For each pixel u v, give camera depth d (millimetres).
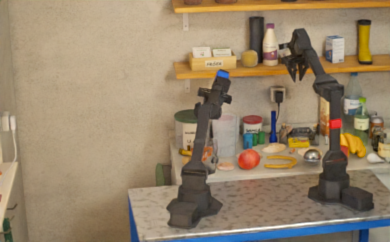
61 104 4222
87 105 4234
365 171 3809
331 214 3405
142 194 3630
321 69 3562
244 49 4214
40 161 4302
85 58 4162
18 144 4238
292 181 3726
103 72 4191
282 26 4195
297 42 3618
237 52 4216
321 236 3984
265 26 4188
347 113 4222
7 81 3947
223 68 4061
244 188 3668
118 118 4268
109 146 4308
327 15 4196
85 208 4399
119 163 4340
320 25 4209
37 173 4320
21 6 4058
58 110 4230
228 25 4171
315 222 3342
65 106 4226
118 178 4364
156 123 4292
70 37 4124
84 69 4178
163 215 3434
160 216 3425
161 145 4329
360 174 3778
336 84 3510
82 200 4384
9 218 3785
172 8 4123
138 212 3464
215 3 3988
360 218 3366
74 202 4384
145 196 3610
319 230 3354
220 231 3290
